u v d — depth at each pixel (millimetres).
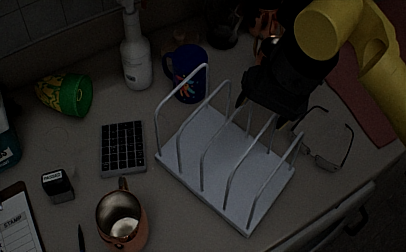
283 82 526
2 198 702
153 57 935
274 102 589
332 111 848
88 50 921
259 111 843
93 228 681
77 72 905
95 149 780
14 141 716
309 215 702
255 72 601
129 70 820
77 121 820
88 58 933
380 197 1408
